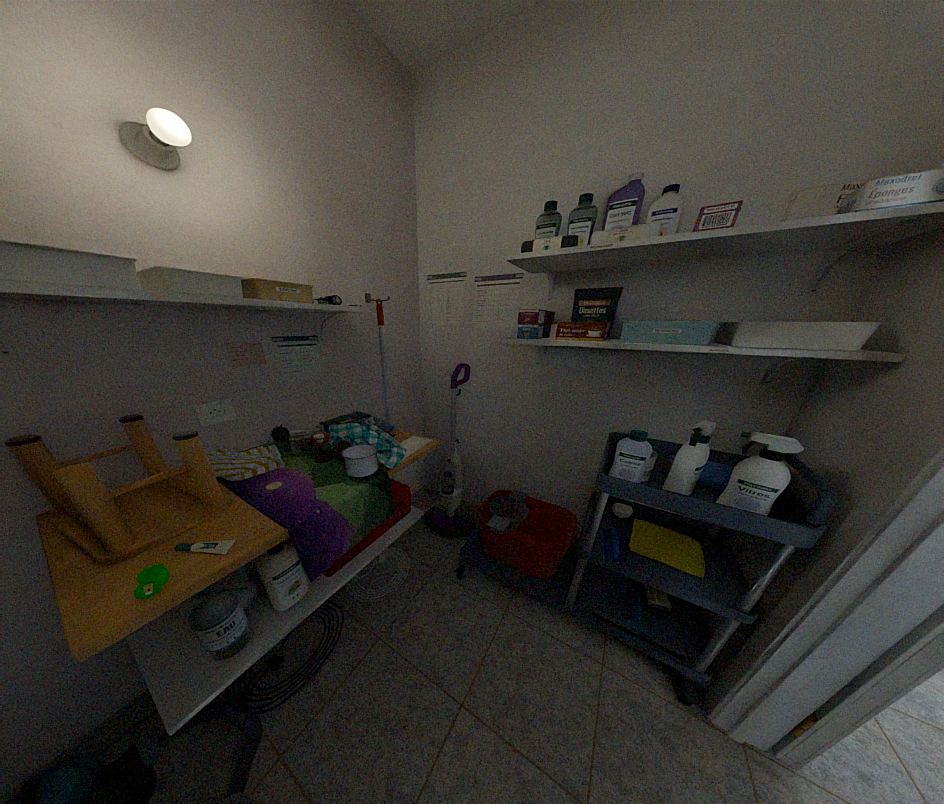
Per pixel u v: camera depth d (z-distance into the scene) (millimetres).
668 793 658
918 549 453
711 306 815
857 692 572
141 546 464
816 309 714
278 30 686
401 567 1252
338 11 782
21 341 498
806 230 544
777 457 579
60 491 520
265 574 664
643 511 1066
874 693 556
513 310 1122
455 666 897
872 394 575
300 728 755
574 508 1281
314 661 901
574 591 935
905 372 520
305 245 856
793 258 706
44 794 526
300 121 769
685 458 678
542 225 886
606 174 839
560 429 1188
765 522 582
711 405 892
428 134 1067
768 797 654
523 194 969
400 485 1067
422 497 1768
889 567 485
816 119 624
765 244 638
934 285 512
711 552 876
